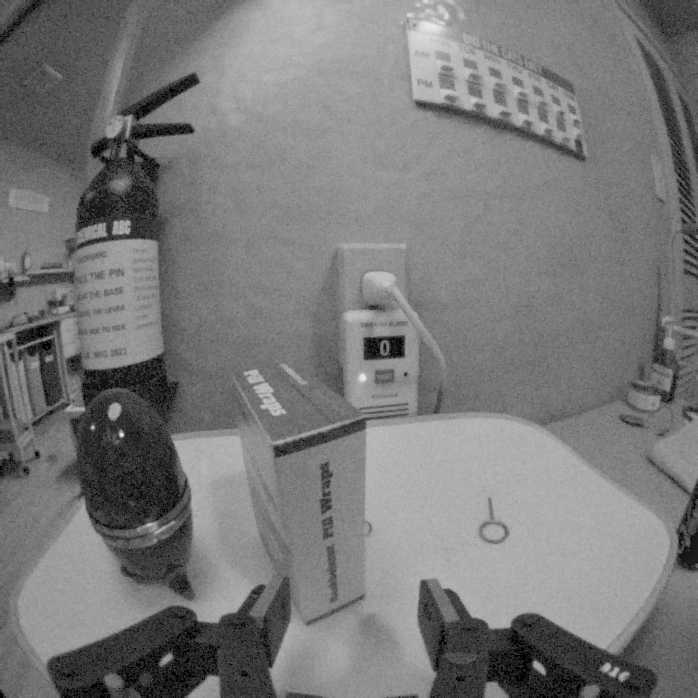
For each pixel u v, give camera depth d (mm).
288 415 122
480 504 221
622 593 82
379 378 302
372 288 288
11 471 1050
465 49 328
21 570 485
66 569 105
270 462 109
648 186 433
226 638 58
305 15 298
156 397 271
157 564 117
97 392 225
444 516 215
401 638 117
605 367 471
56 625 57
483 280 399
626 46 363
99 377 230
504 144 371
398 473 262
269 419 118
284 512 109
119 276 231
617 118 393
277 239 352
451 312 399
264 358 372
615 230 428
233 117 316
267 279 358
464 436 295
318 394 142
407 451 282
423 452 281
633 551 110
